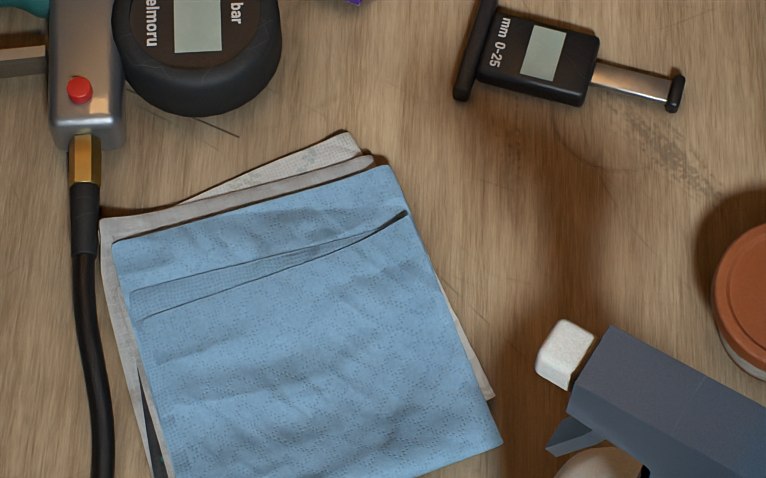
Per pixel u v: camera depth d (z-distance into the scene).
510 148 0.827
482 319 0.790
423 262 0.778
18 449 0.764
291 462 0.740
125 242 0.793
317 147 0.823
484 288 0.797
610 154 0.826
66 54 0.814
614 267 0.801
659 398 0.507
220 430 0.753
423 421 0.746
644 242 0.807
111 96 0.805
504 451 0.764
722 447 0.499
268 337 0.772
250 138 0.829
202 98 0.813
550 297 0.795
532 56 0.833
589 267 0.801
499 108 0.836
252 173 0.818
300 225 0.798
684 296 0.795
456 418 0.744
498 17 0.843
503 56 0.833
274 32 0.818
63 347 0.784
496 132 0.831
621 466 0.610
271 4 0.822
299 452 0.743
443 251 0.805
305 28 0.855
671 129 0.832
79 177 0.796
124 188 0.818
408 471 0.732
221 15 0.821
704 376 0.509
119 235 0.797
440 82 0.842
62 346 0.785
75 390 0.776
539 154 0.826
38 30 0.854
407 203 0.815
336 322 0.775
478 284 0.798
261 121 0.833
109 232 0.793
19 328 0.788
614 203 0.815
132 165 0.823
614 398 0.508
